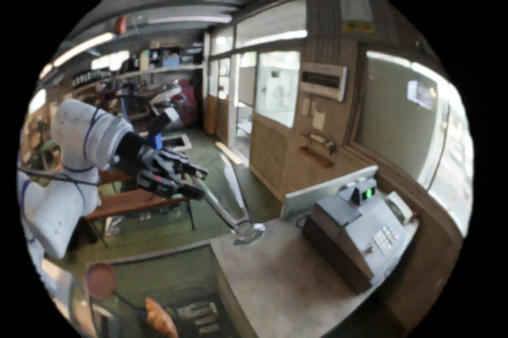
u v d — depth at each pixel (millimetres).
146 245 1562
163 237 1687
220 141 3946
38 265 234
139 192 1571
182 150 3474
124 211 1353
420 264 679
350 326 904
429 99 478
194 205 2149
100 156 229
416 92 492
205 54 3755
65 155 213
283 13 1720
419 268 679
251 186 2559
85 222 1288
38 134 2295
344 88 1113
